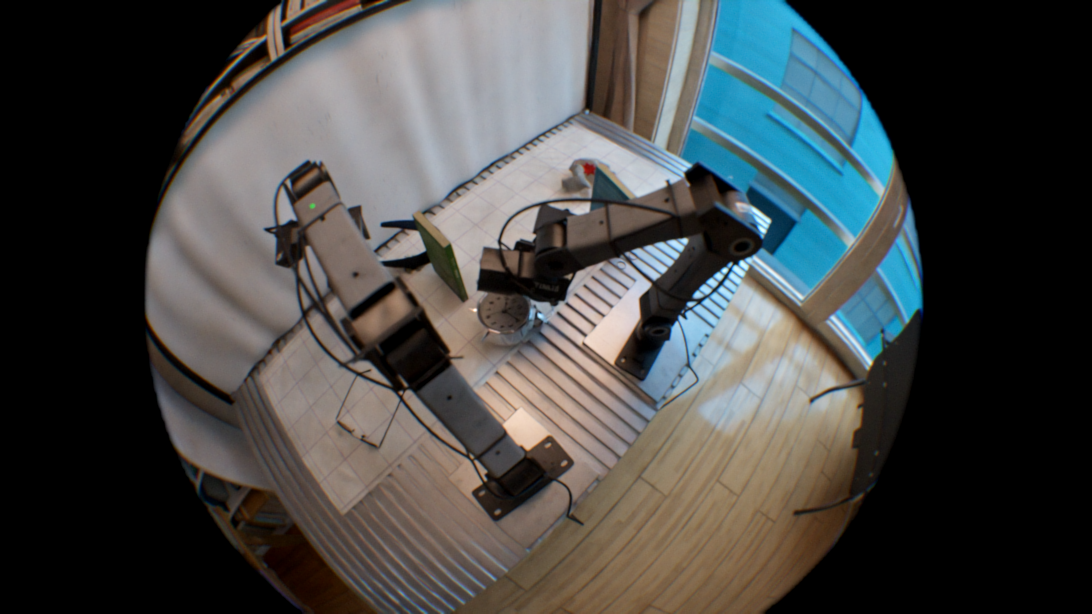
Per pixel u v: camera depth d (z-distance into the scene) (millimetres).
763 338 1503
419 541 547
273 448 615
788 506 1070
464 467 619
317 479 592
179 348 441
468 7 573
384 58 535
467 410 435
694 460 1250
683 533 1095
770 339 1499
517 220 920
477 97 813
